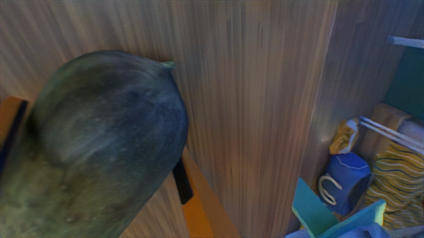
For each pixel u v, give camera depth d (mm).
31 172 60
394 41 1103
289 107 136
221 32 98
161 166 66
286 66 119
